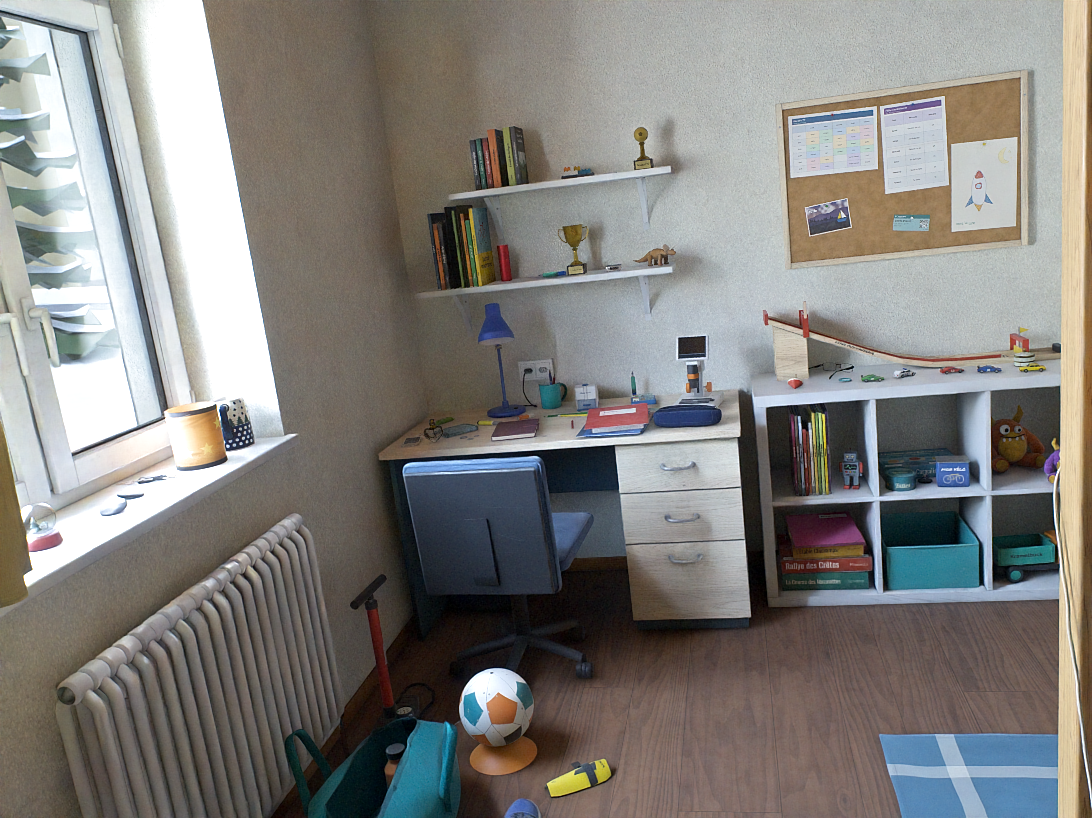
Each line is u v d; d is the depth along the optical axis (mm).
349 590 2856
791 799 2186
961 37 3025
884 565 3168
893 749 2312
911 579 3114
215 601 1961
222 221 2402
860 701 2560
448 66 3350
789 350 3205
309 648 2328
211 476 2161
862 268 3256
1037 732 2328
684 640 3035
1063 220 804
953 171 3112
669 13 3170
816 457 3092
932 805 2097
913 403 3336
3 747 1517
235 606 2010
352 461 2947
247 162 2432
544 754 2488
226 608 1965
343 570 2825
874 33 3069
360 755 2322
